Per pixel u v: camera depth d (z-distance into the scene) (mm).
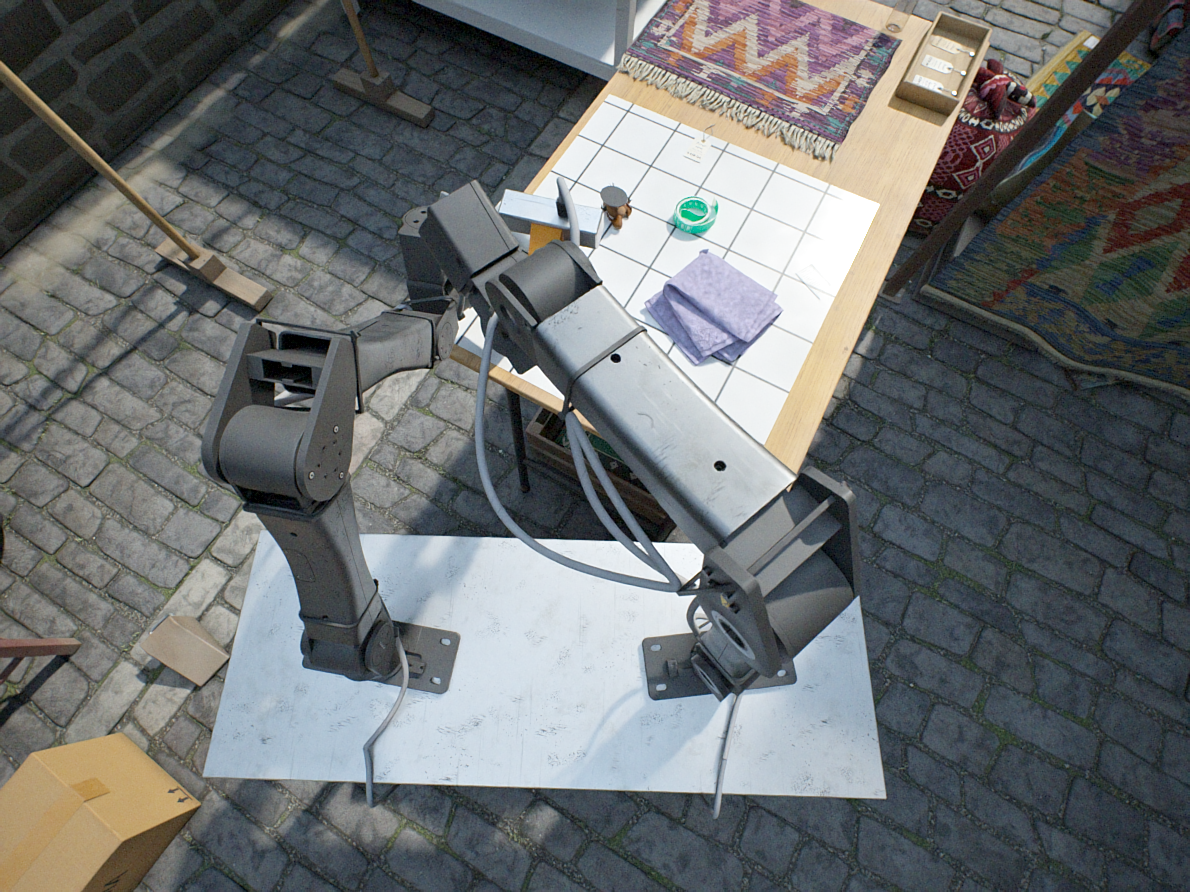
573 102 1963
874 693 1307
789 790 617
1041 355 1625
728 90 943
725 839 1205
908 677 1320
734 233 849
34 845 1003
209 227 1765
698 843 1202
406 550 705
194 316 1647
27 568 1391
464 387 1577
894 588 1391
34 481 1467
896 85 963
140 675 1308
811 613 299
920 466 1506
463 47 2057
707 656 545
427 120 1901
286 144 1885
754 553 272
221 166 1847
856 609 685
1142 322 1328
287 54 2034
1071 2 2175
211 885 1167
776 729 638
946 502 1469
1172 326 1312
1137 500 1475
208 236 1748
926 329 1658
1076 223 1252
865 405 1564
